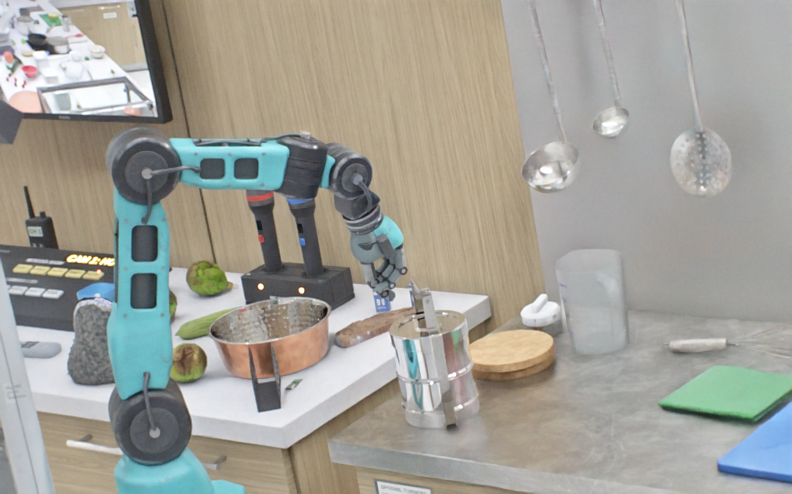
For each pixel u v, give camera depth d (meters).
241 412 3.705
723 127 3.620
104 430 3.921
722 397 3.398
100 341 3.908
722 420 3.350
